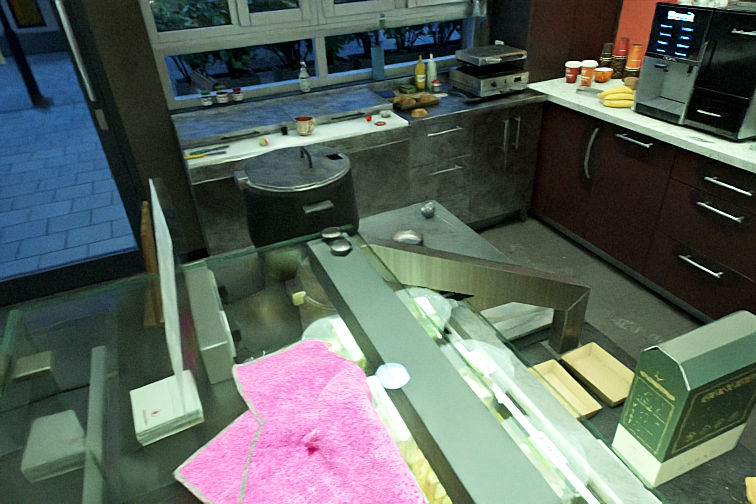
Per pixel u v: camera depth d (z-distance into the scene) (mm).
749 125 2273
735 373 821
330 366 541
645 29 3199
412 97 3109
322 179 1319
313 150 1498
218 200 2580
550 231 3482
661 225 2640
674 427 832
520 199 3471
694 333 846
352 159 2778
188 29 2835
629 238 2854
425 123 2858
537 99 3098
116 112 2793
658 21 2485
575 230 3236
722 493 911
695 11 2314
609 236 2986
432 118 2861
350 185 1407
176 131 2712
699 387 794
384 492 417
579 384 1134
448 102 3076
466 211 3324
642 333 2596
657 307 2761
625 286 2929
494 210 3421
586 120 2922
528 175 3395
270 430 457
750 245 2250
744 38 2159
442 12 3366
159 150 2974
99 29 2587
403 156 2902
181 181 3110
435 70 3321
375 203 2977
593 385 1093
